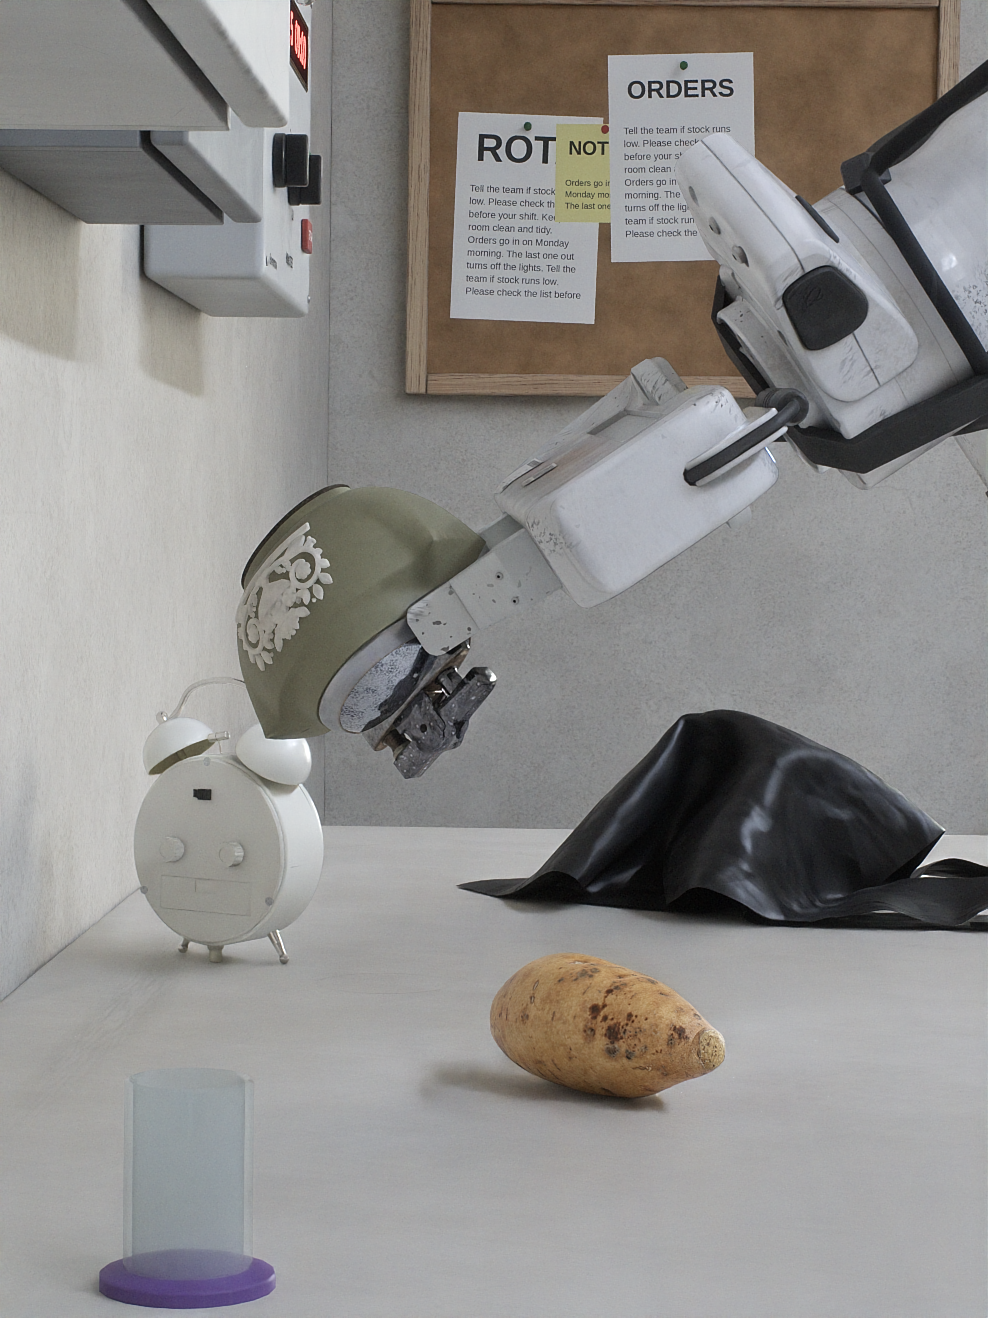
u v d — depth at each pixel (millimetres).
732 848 1596
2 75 888
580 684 3082
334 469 3079
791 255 890
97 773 1585
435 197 3049
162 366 1816
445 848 1955
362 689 945
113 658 1635
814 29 3033
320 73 2925
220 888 1409
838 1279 826
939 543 3067
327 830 2064
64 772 1480
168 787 1423
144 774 1763
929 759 3077
